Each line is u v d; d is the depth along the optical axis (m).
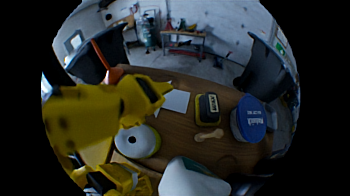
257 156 0.090
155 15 1.408
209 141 0.160
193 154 0.148
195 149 0.154
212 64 1.599
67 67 0.313
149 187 0.084
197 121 0.178
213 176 0.056
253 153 0.104
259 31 0.527
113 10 1.129
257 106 0.137
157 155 0.152
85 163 0.095
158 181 0.104
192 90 0.243
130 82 0.071
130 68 0.332
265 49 0.315
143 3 1.051
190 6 0.958
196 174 0.054
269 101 0.550
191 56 1.820
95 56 0.455
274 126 0.102
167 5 1.083
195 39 1.712
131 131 0.133
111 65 0.725
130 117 0.070
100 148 0.145
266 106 0.154
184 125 0.188
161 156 0.150
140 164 0.138
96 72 0.587
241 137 0.125
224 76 1.407
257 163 0.072
